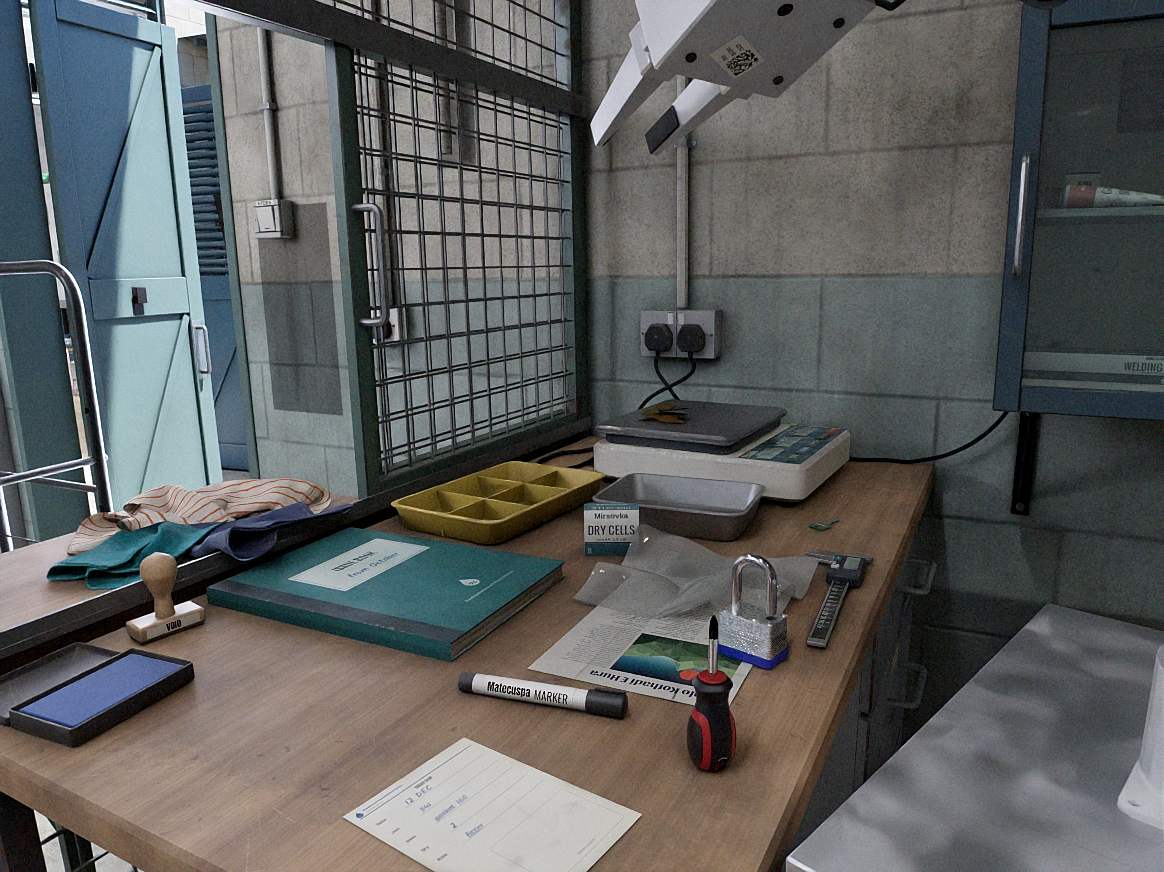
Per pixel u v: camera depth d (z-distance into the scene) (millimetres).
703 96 498
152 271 3035
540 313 1645
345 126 967
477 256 1689
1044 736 508
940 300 1295
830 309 1378
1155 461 1198
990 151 1220
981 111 1215
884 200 1304
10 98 2537
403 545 917
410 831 471
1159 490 1202
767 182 1385
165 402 3116
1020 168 893
